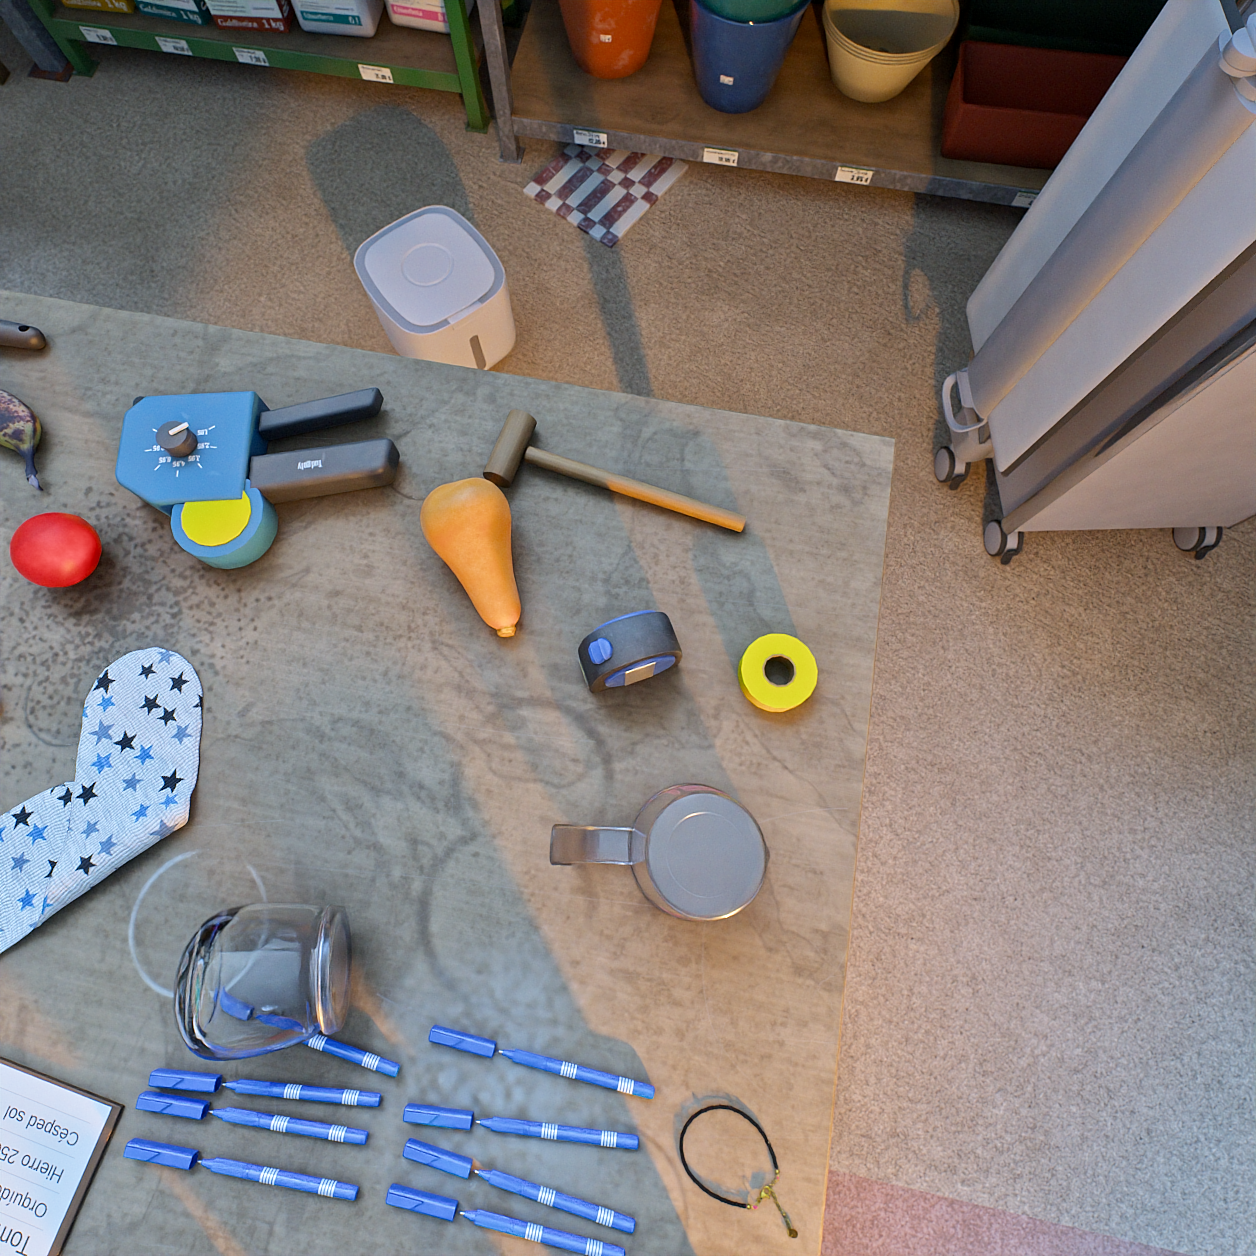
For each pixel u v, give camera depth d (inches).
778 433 24.60
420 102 73.55
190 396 23.73
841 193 69.39
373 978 19.92
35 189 71.03
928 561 58.47
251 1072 19.31
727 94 64.12
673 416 24.85
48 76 75.09
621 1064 19.23
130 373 25.68
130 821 20.64
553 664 22.40
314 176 70.97
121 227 69.52
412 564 23.42
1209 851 51.80
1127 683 55.37
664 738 21.69
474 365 61.13
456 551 21.41
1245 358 34.51
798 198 69.29
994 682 55.55
